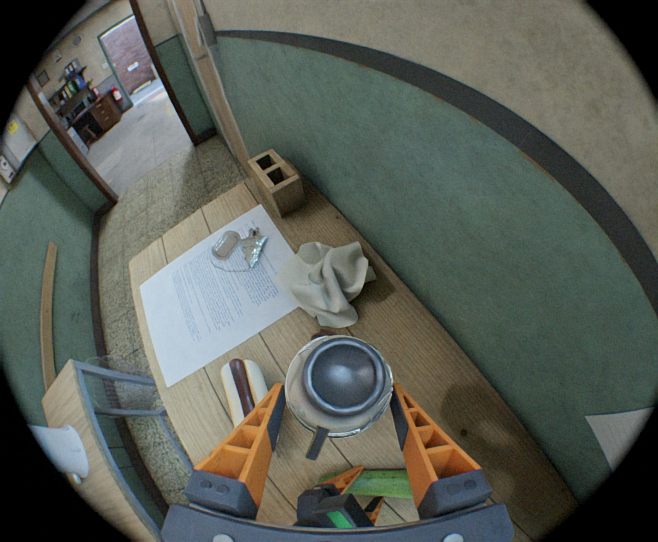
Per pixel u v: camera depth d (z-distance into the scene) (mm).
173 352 361
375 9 131
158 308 404
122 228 1658
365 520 119
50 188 1021
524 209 142
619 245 79
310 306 379
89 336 1032
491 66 101
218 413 311
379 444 280
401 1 110
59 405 276
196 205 1663
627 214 68
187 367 348
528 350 200
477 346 296
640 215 59
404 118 197
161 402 989
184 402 317
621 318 86
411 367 334
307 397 102
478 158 156
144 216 1686
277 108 440
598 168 76
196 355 359
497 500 192
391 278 407
